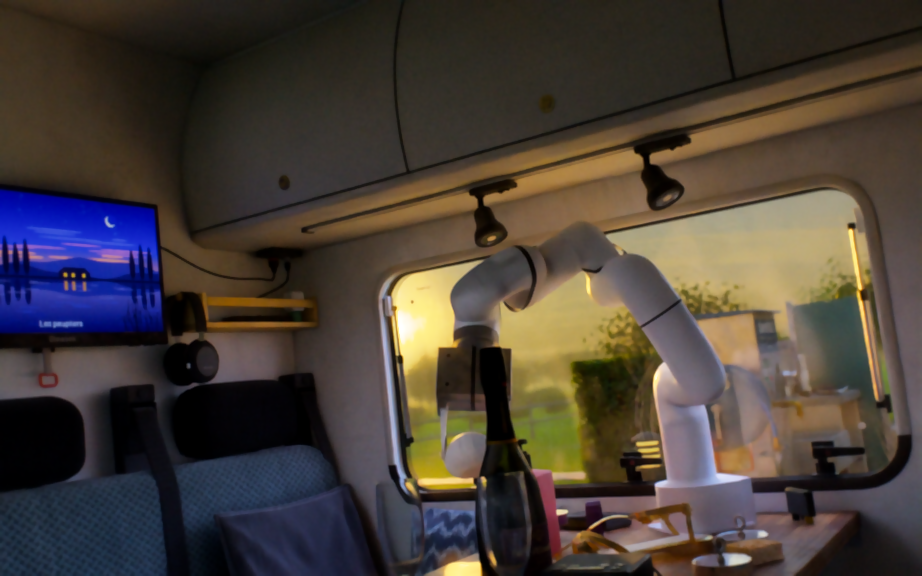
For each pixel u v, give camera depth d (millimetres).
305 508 1896
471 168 1595
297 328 2138
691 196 1666
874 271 1486
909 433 1450
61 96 1773
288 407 2011
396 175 1681
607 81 1435
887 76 1282
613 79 1430
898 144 1477
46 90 1747
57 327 1614
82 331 1655
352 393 2100
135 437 1754
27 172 1687
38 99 1729
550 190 1803
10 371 1599
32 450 1508
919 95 1409
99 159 1824
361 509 2073
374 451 2058
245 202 1887
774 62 1301
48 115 1742
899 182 1474
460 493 1919
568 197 1805
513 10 1546
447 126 1603
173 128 1997
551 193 1826
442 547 1824
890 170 1482
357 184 1727
